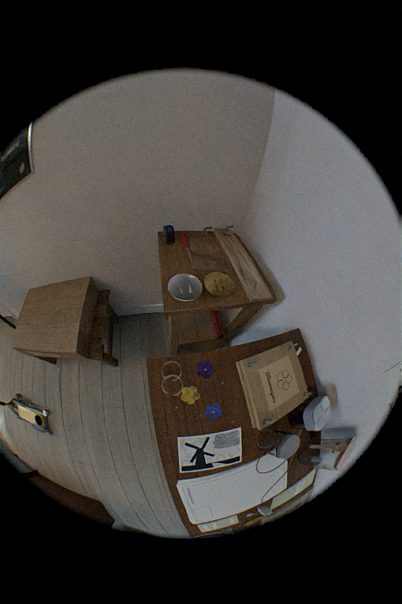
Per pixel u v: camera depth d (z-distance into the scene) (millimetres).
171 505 302
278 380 267
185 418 251
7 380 601
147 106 135
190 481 150
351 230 146
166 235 518
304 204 273
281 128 144
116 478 443
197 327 804
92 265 732
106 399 846
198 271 481
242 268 485
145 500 320
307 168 185
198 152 343
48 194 310
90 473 402
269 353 305
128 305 1150
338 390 188
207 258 506
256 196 489
